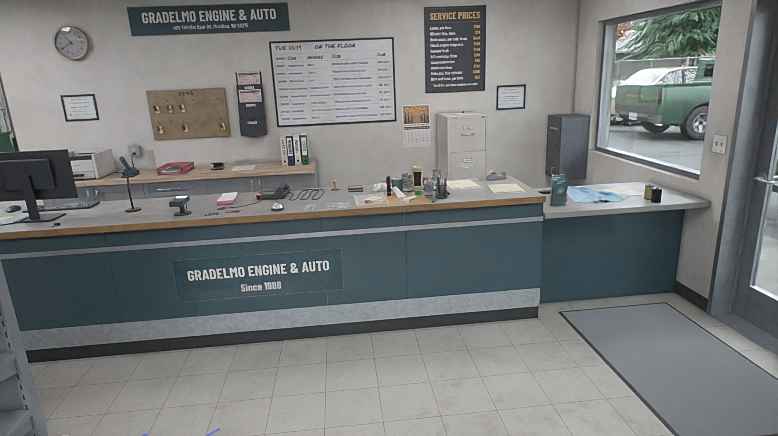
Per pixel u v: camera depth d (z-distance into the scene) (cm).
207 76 490.4
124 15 468.5
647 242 376.0
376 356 319.3
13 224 317.4
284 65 494.8
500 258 342.9
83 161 456.0
